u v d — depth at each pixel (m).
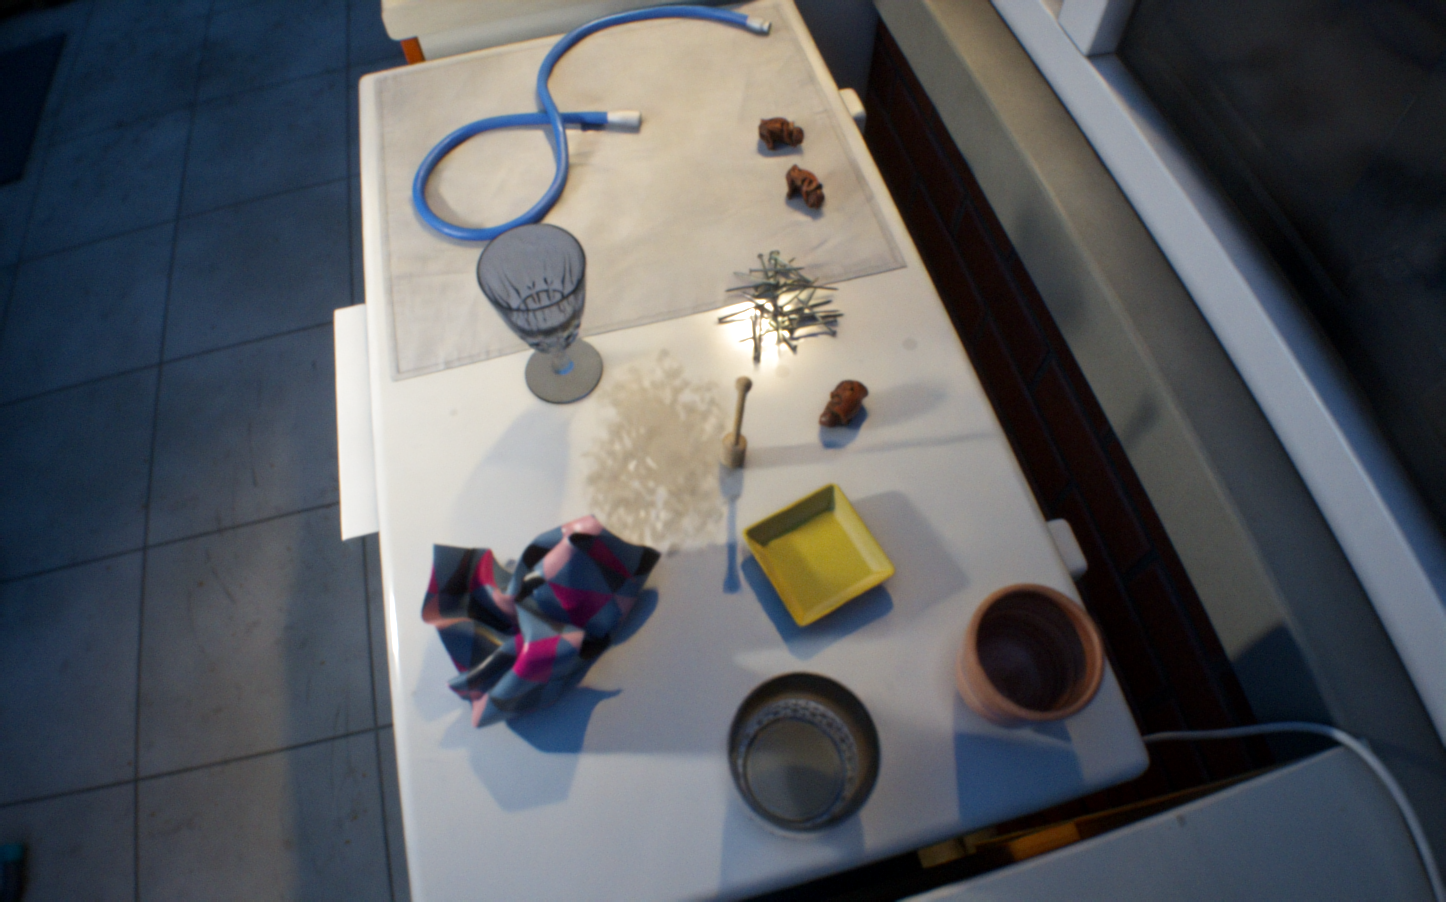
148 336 1.815
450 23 0.916
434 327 0.746
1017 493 0.659
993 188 0.843
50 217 2.013
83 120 2.193
